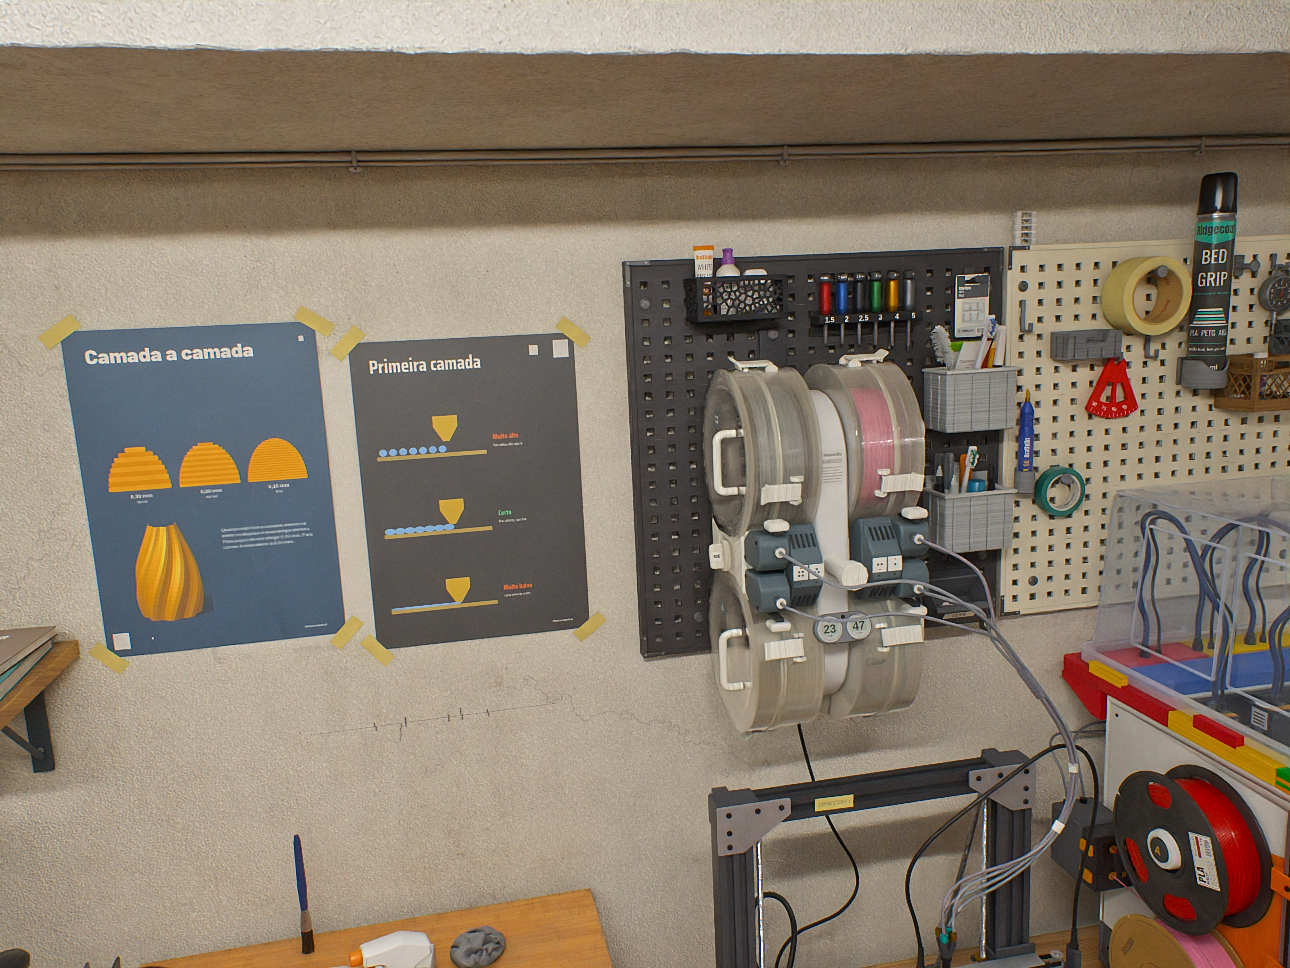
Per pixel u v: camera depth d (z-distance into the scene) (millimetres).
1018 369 1395
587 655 1433
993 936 1324
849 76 965
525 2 813
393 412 1316
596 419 1378
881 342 1423
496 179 1297
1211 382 1478
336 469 1316
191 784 1346
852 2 868
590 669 1438
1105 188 1479
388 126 1101
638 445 1374
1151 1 926
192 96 924
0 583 1255
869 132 1293
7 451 1231
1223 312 1462
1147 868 1329
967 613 1449
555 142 1250
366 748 1388
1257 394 1477
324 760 1379
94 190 1203
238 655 1330
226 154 1215
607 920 1511
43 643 1209
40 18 747
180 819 1351
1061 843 1512
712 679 1481
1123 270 1446
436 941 1356
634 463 1377
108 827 1333
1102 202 1482
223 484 1286
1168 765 1374
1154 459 1550
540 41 820
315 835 1394
